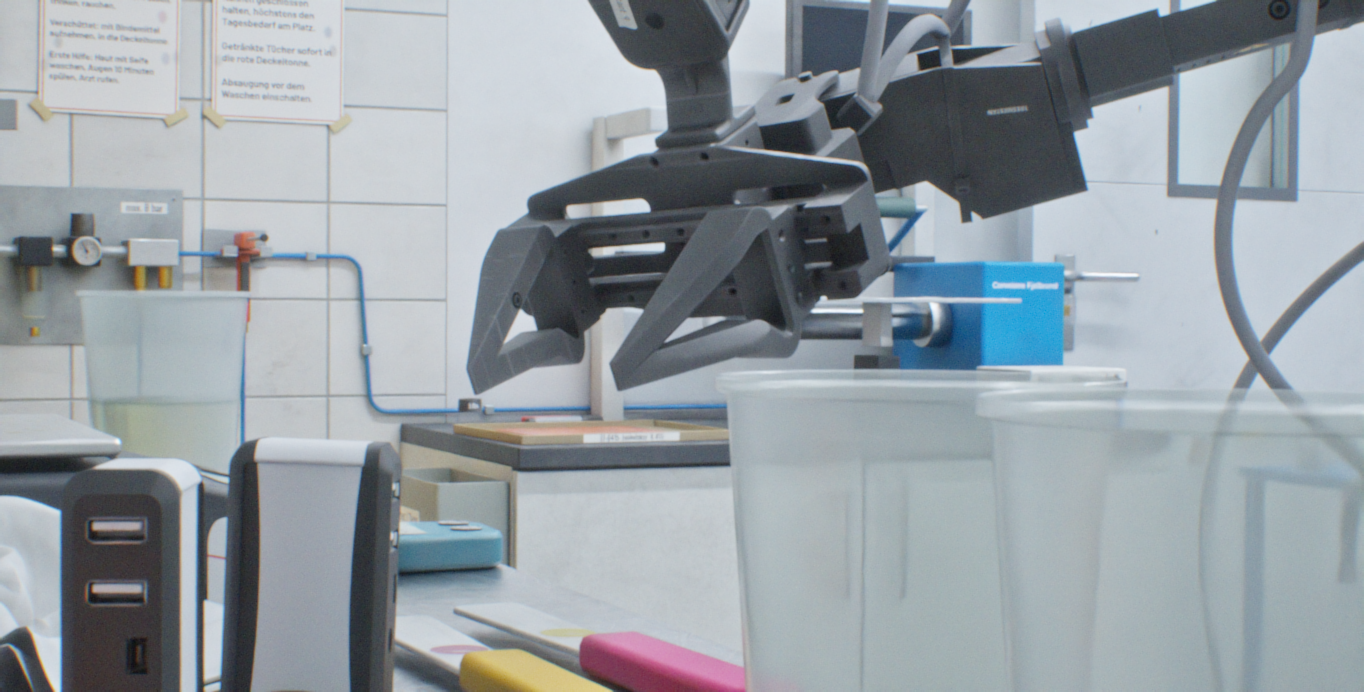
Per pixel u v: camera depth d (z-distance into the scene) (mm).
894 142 829
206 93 3257
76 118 3178
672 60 766
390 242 3384
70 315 3179
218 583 725
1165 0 3807
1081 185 832
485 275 741
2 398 3144
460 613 825
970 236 3832
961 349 3437
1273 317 3951
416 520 2932
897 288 3630
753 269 715
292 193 3316
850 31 3580
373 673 576
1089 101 819
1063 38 815
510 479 2898
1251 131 811
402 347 3397
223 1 3261
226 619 578
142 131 3218
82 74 3176
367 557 575
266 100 3292
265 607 577
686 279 686
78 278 3182
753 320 707
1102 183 3750
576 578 2919
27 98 3148
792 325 717
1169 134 3816
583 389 3529
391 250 3385
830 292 726
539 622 794
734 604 3021
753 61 3643
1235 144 815
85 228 3118
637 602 2958
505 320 725
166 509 469
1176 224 3833
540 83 3483
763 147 784
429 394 3419
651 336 677
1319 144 3995
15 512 743
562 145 3502
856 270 717
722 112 766
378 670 578
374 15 3363
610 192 784
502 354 722
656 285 768
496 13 3448
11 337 3144
